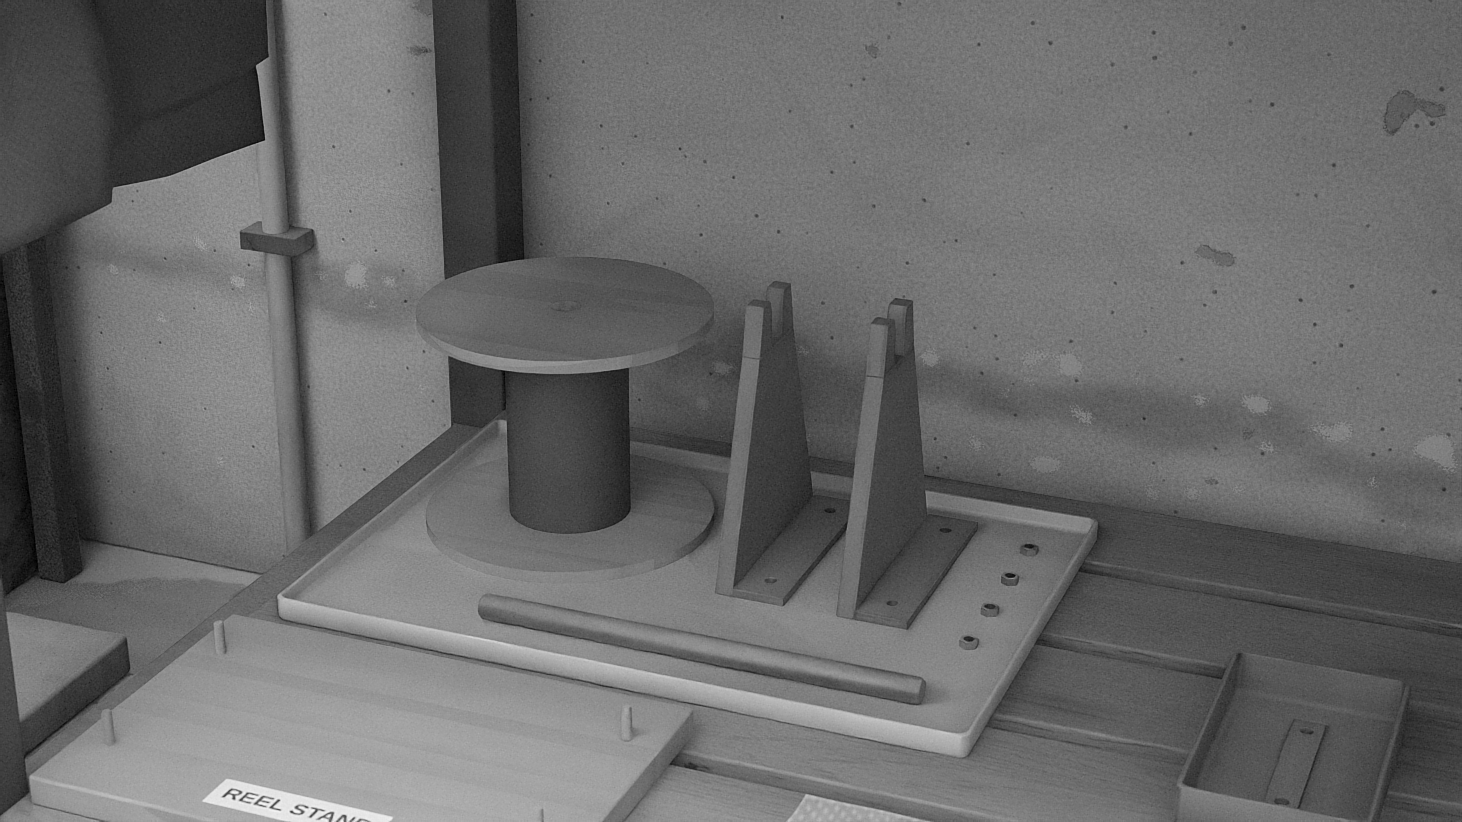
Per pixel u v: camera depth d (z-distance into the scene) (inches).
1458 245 61.70
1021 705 55.37
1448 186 61.25
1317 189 62.52
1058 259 65.86
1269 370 64.78
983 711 53.92
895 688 54.80
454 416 71.82
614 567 60.53
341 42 71.77
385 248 73.85
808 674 55.51
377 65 71.60
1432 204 61.56
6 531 78.38
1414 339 63.01
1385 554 62.51
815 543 61.99
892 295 68.10
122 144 61.90
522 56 69.70
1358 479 64.97
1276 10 61.24
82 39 54.78
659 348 58.92
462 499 64.13
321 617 58.41
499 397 70.99
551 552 61.28
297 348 76.45
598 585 60.32
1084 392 67.01
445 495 64.35
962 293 67.29
